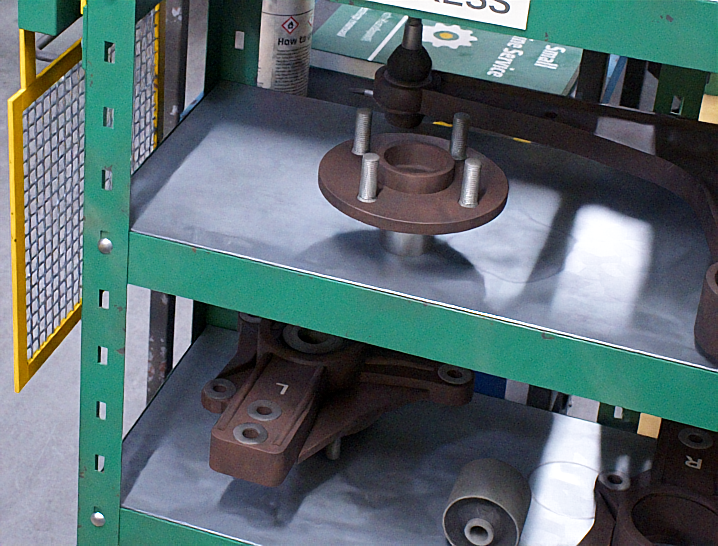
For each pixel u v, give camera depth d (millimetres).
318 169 1241
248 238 1257
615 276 1240
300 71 1672
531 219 1306
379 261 1239
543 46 1866
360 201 1199
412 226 1179
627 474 1449
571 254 1264
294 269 1224
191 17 3220
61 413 2113
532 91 1409
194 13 3237
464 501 1326
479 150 1403
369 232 1275
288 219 1285
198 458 1432
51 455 2040
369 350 1464
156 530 1368
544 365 1183
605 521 1370
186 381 1528
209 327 1606
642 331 1178
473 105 1387
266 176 1343
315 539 1352
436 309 1194
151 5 1309
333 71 1830
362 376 1438
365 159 1187
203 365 1551
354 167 1243
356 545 1349
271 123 1425
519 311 1191
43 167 1313
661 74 1404
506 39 1877
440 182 1215
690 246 1284
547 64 1824
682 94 1405
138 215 1277
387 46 1843
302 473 1423
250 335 1486
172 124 1662
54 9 1200
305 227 1276
